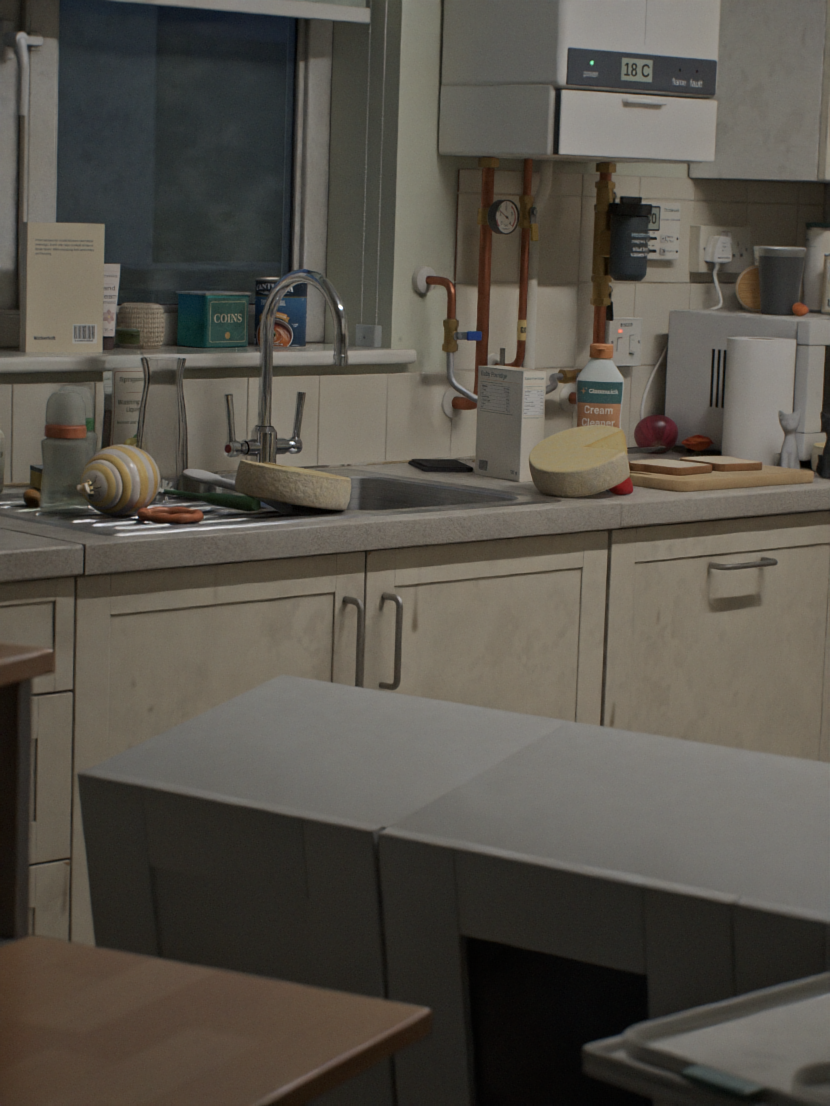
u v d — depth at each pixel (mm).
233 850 2690
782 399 4649
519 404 4346
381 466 4532
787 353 4643
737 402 4655
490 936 2527
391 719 2889
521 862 2483
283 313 4467
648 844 2505
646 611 4211
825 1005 2066
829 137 4785
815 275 5002
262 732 2877
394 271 4551
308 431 4452
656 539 4203
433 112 4569
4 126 4212
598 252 4768
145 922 2789
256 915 2704
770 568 4406
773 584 4417
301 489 3773
